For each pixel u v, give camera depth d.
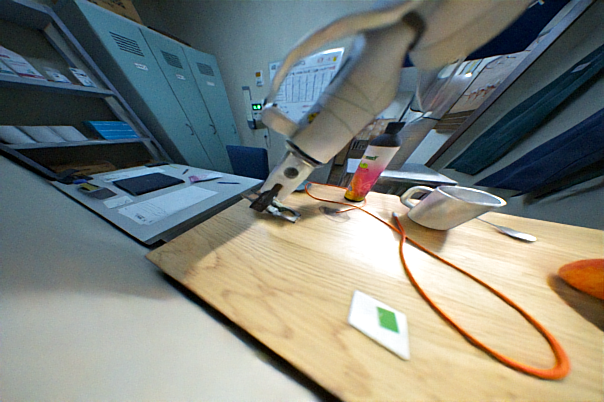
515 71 0.790
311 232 0.232
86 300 0.070
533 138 0.654
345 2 0.813
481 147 0.828
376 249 0.201
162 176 0.728
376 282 0.158
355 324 0.121
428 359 0.106
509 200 0.641
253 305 0.137
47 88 0.830
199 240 0.213
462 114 1.180
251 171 1.039
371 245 0.208
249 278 0.161
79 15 0.743
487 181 0.704
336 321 0.126
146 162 1.467
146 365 0.054
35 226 0.123
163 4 1.174
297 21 0.941
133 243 0.325
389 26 0.084
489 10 0.081
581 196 0.455
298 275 0.165
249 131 1.779
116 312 0.074
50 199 0.296
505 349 0.111
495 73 1.067
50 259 0.088
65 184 0.667
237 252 0.194
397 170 0.528
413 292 0.149
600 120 0.451
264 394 0.074
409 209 0.300
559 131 0.576
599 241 0.220
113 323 0.066
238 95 1.489
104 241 0.201
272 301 0.140
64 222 0.185
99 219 0.417
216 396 0.058
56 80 0.817
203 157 1.610
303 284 0.155
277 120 0.125
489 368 0.102
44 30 0.855
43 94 0.925
